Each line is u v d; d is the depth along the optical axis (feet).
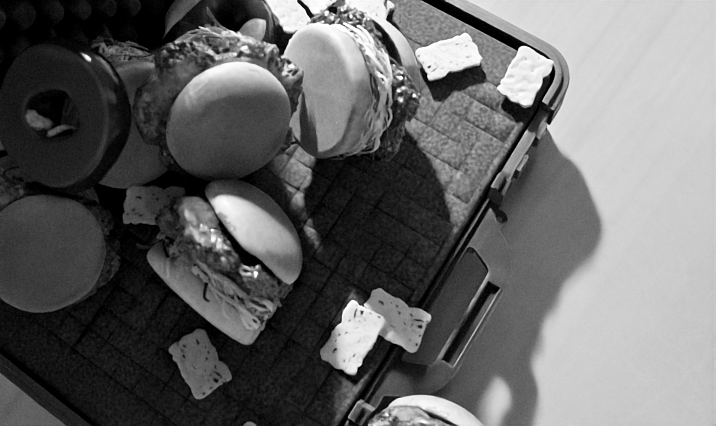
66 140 1.952
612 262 2.537
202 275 1.958
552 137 2.681
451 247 2.316
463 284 2.542
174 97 1.967
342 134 2.094
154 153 2.229
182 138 1.973
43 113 2.030
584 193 2.614
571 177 2.634
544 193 2.621
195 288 1.951
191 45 1.995
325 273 2.296
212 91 1.939
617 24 2.804
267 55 2.046
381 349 2.226
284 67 2.114
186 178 2.410
